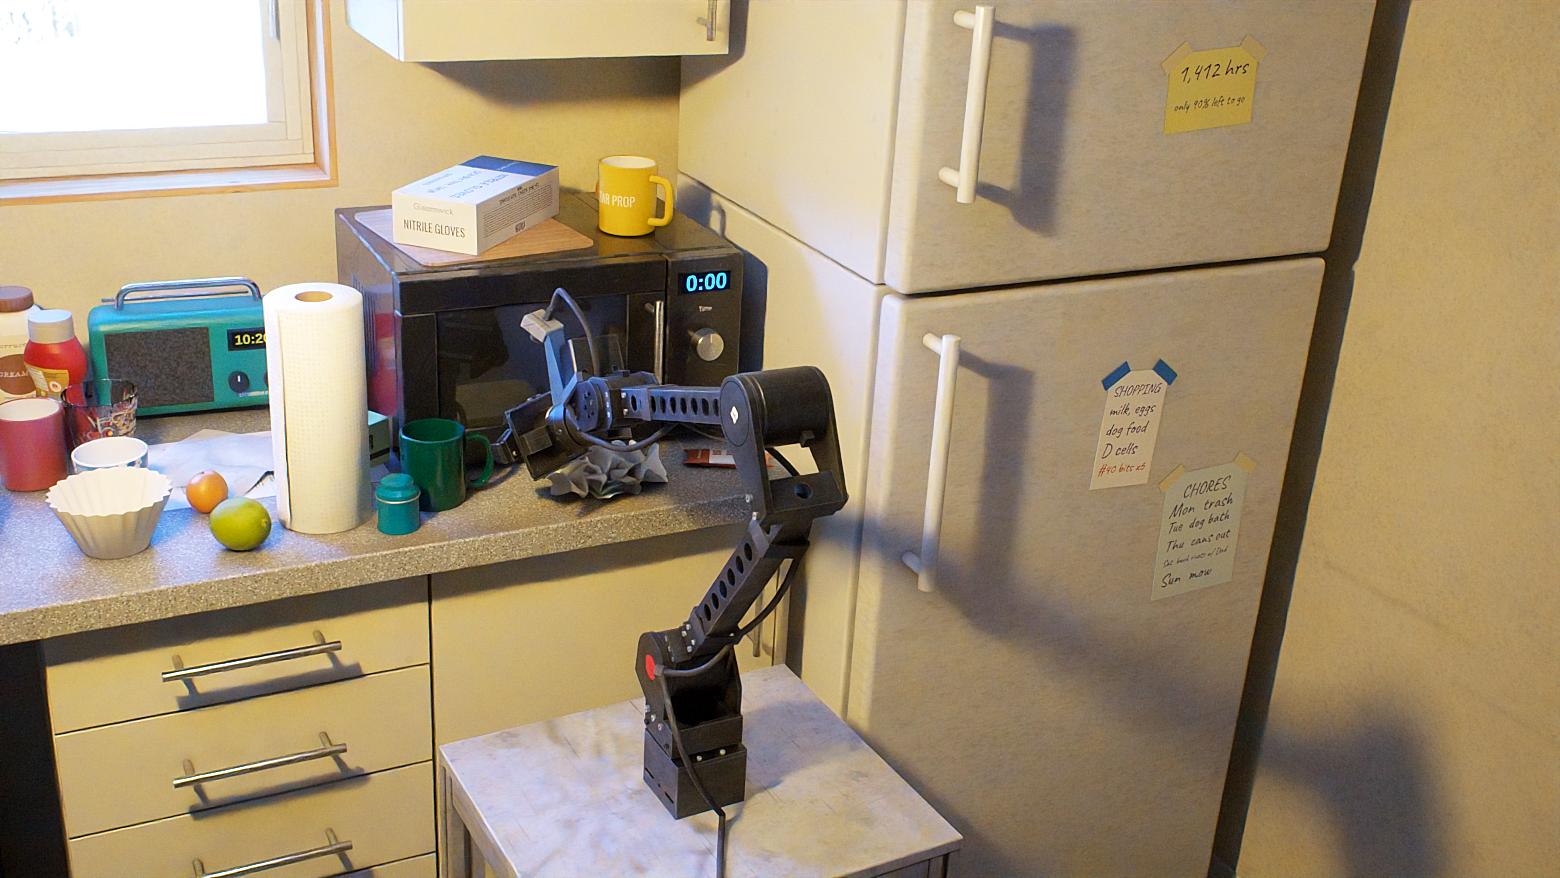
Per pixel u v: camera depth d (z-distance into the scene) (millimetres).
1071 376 2116
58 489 1850
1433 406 2233
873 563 2093
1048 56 1913
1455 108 2138
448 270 2028
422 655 2015
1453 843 2301
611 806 1738
